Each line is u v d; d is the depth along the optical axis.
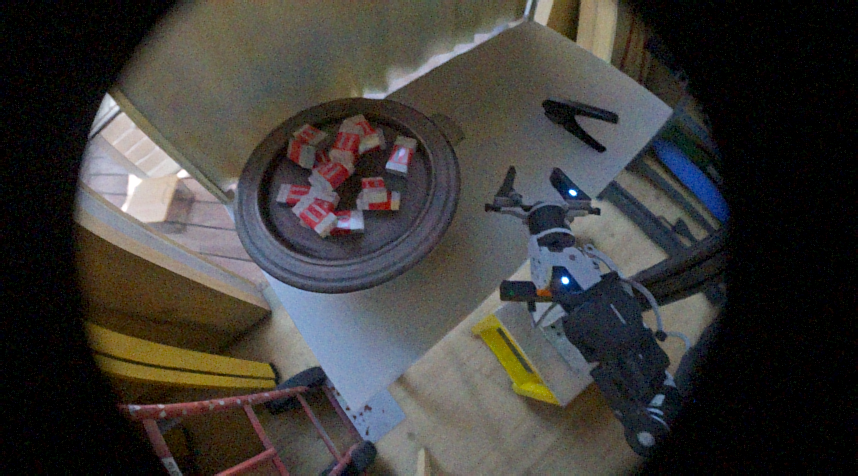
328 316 0.532
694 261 0.362
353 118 0.446
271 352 1.280
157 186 1.467
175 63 0.411
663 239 1.295
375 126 0.496
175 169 1.703
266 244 0.404
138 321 0.804
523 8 0.828
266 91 0.561
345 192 0.446
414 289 0.542
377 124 0.496
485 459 1.062
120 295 0.690
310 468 1.084
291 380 1.007
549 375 0.756
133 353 0.618
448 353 1.235
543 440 1.071
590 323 0.302
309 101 0.638
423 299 0.533
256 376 1.075
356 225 0.405
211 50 0.429
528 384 1.002
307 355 1.267
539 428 1.091
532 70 0.762
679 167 1.309
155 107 0.439
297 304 0.545
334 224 0.383
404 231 0.410
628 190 1.490
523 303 0.838
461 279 0.544
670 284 0.422
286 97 0.606
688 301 1.230
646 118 0.677
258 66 0.516
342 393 0.479
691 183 1.282
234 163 0.613
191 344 1.099
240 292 1.147
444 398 1.166
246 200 0.436
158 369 0.668
